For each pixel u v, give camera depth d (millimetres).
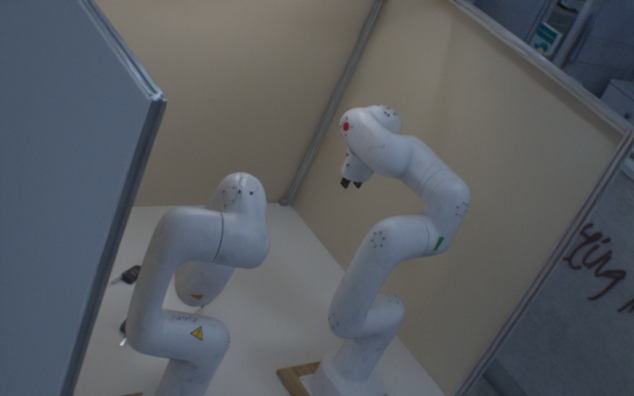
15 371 1194
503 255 1747
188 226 1189
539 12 5949
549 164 1651
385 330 1566
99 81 929
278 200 2307
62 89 1019
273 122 2102
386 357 1912
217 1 1773
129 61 894
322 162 2217
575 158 1601
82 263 974
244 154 2120
